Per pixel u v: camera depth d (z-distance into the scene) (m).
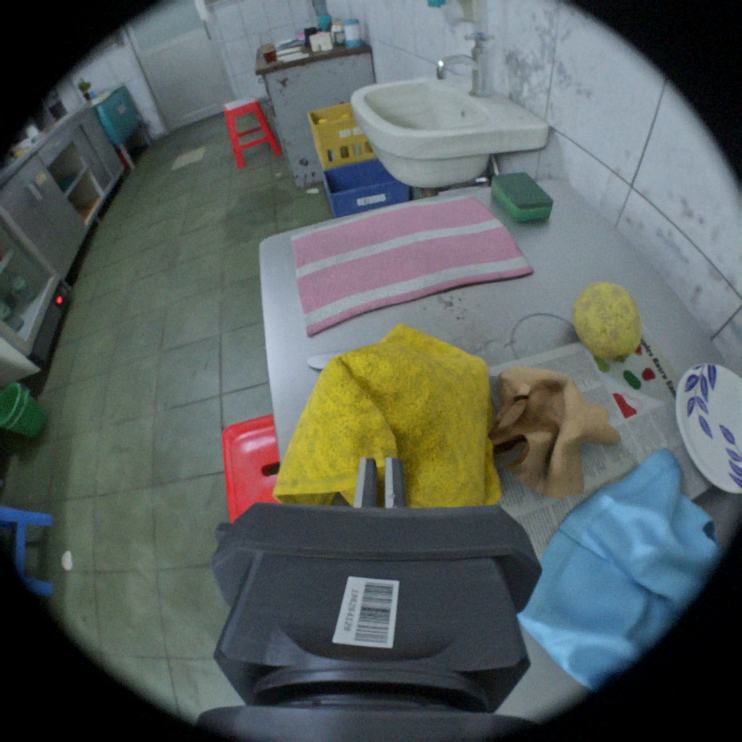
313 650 0.067
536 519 0.272
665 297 0.379
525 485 0.290
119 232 2.117
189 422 1.212
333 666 0.061
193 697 0.683
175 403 1.264
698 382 0.289
